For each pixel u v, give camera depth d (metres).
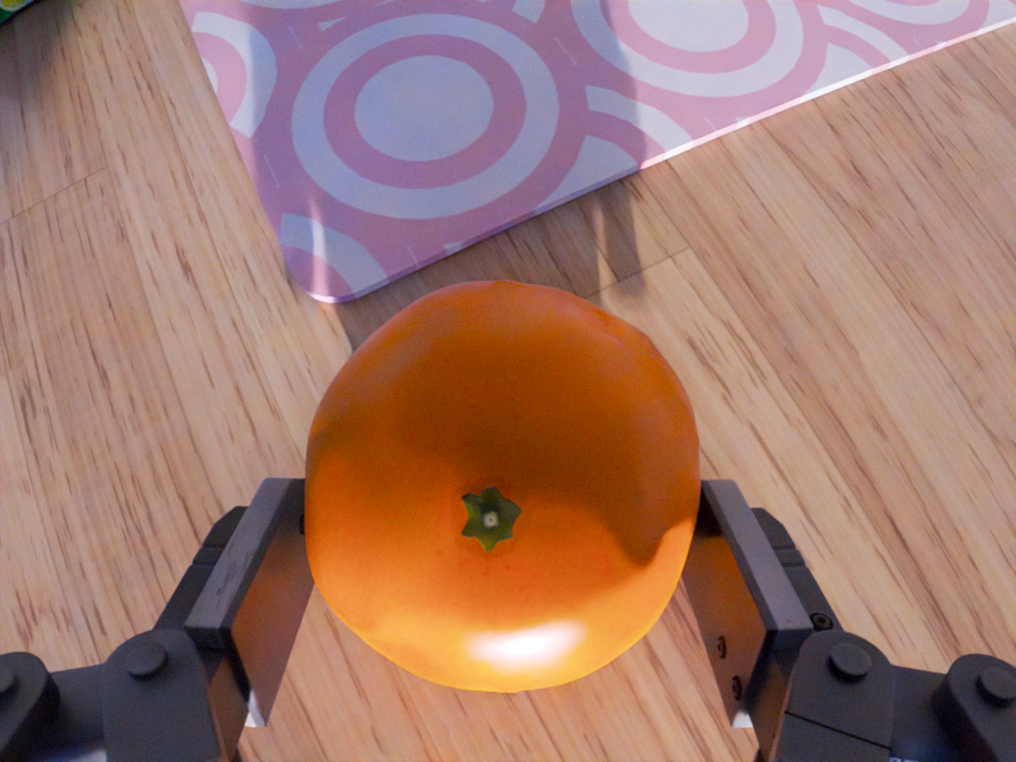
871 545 0.127
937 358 0.141
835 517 0.129
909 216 0.153
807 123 0.162
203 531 0.128
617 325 0.099
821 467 0.133
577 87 0.161
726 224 0.152
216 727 0.062
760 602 0.080
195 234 0.150
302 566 0.105
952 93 0.168
